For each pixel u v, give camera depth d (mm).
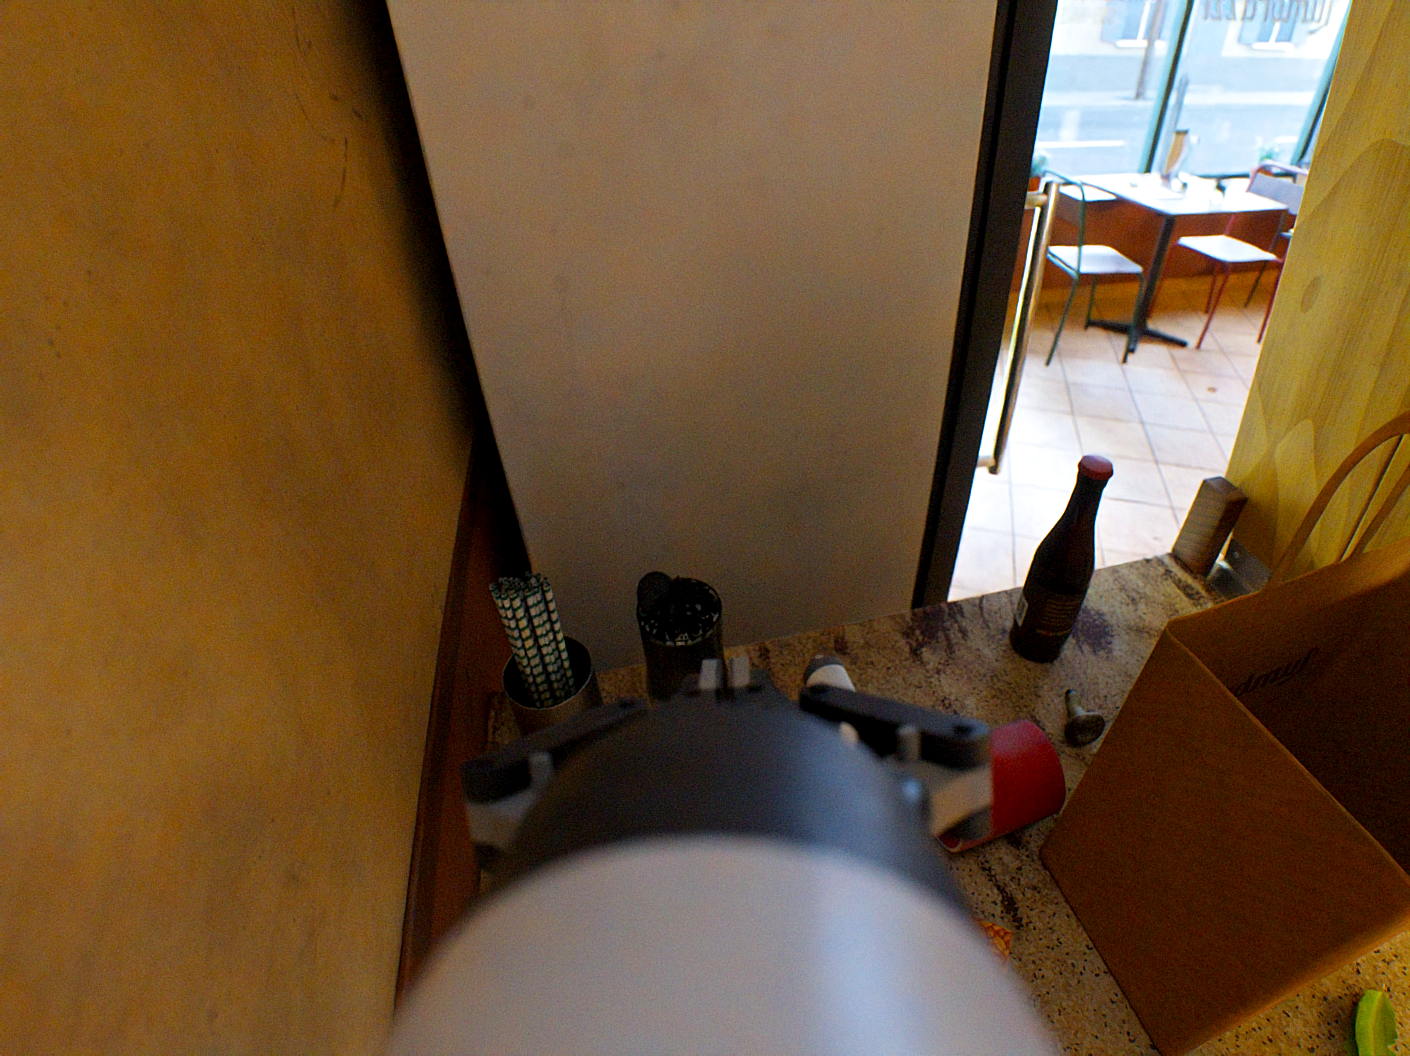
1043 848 508
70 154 204
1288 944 296
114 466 213
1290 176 3683
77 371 201
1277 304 579
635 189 587
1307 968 287
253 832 258
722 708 100
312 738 323
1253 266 3890
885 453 823
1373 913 252
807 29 531
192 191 278
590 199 584
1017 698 640
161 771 213
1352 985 416
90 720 186
